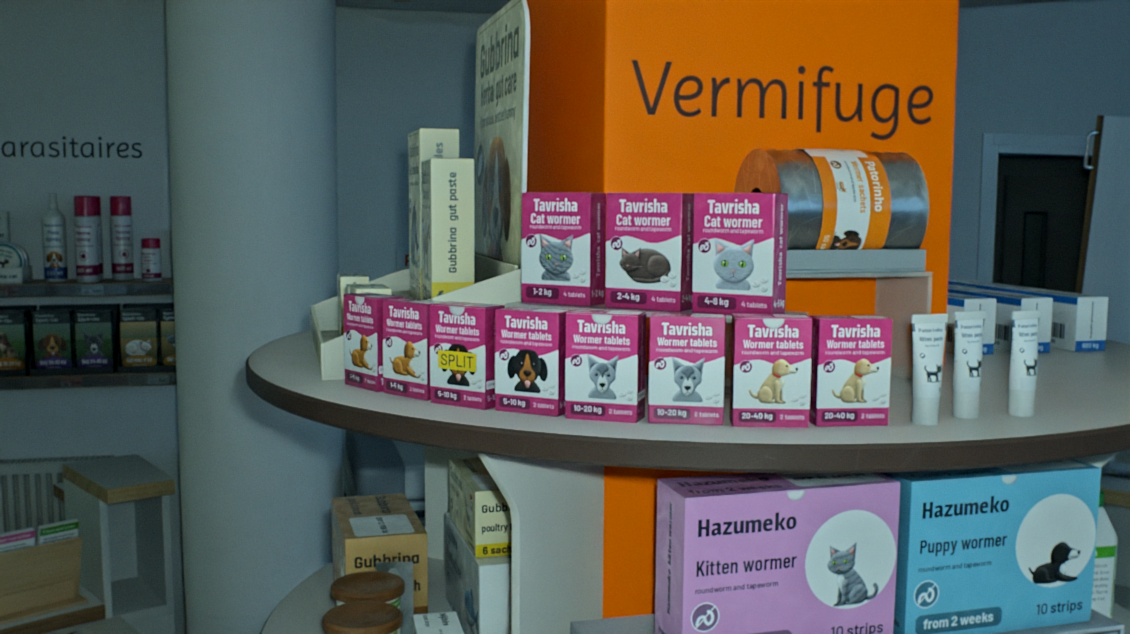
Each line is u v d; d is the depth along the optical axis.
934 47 1.058
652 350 0.793
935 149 1.070
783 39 1.017
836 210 0.928
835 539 0.868
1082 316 1.195
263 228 2.533
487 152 1.183
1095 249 3.168
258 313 2.550
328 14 2.622
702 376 0.789
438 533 1.443
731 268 0.855
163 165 3.535
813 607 0.869
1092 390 0.948
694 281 0.873
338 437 2.763
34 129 3.425
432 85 3.725
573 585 0.978
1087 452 0.779
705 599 0.842
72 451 3.559
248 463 2.584
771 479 0.886
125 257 3.438
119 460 3.087
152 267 3.374
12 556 2.723
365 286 1.032
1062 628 0.925
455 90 3.747
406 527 1.232
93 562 2.899
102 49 3.450
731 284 0.856
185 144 2.536
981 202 4.307
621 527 1.029
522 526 0.897
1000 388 0.957
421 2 3.256
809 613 0.869
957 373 0.821
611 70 0.979
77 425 3.555
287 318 2.581
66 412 3.542
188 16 2.492
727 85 1.008
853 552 0.874
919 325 0.793
